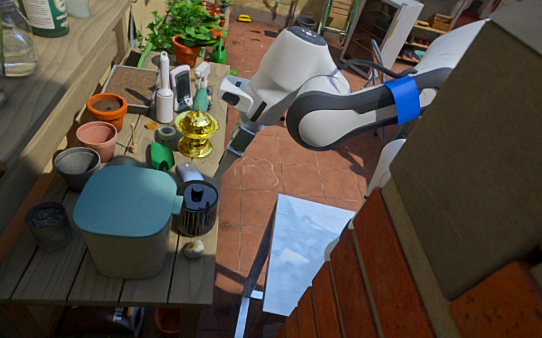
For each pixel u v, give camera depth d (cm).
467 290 18.4
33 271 69.5
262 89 56.6
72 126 111.9
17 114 47.7
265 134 262.7
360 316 29.3
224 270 172.0
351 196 235.3
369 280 28.5
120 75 119.8
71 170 86.4
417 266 23.2
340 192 235.5
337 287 34.6
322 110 47.6
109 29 73.7
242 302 148.0
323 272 38.9
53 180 86.4
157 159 99.4
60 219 71.5
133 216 61.7
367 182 250.6
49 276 69.5
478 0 770.5
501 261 16.4
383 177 70.2
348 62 54.0
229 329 151.8
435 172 21.8
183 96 117.9
